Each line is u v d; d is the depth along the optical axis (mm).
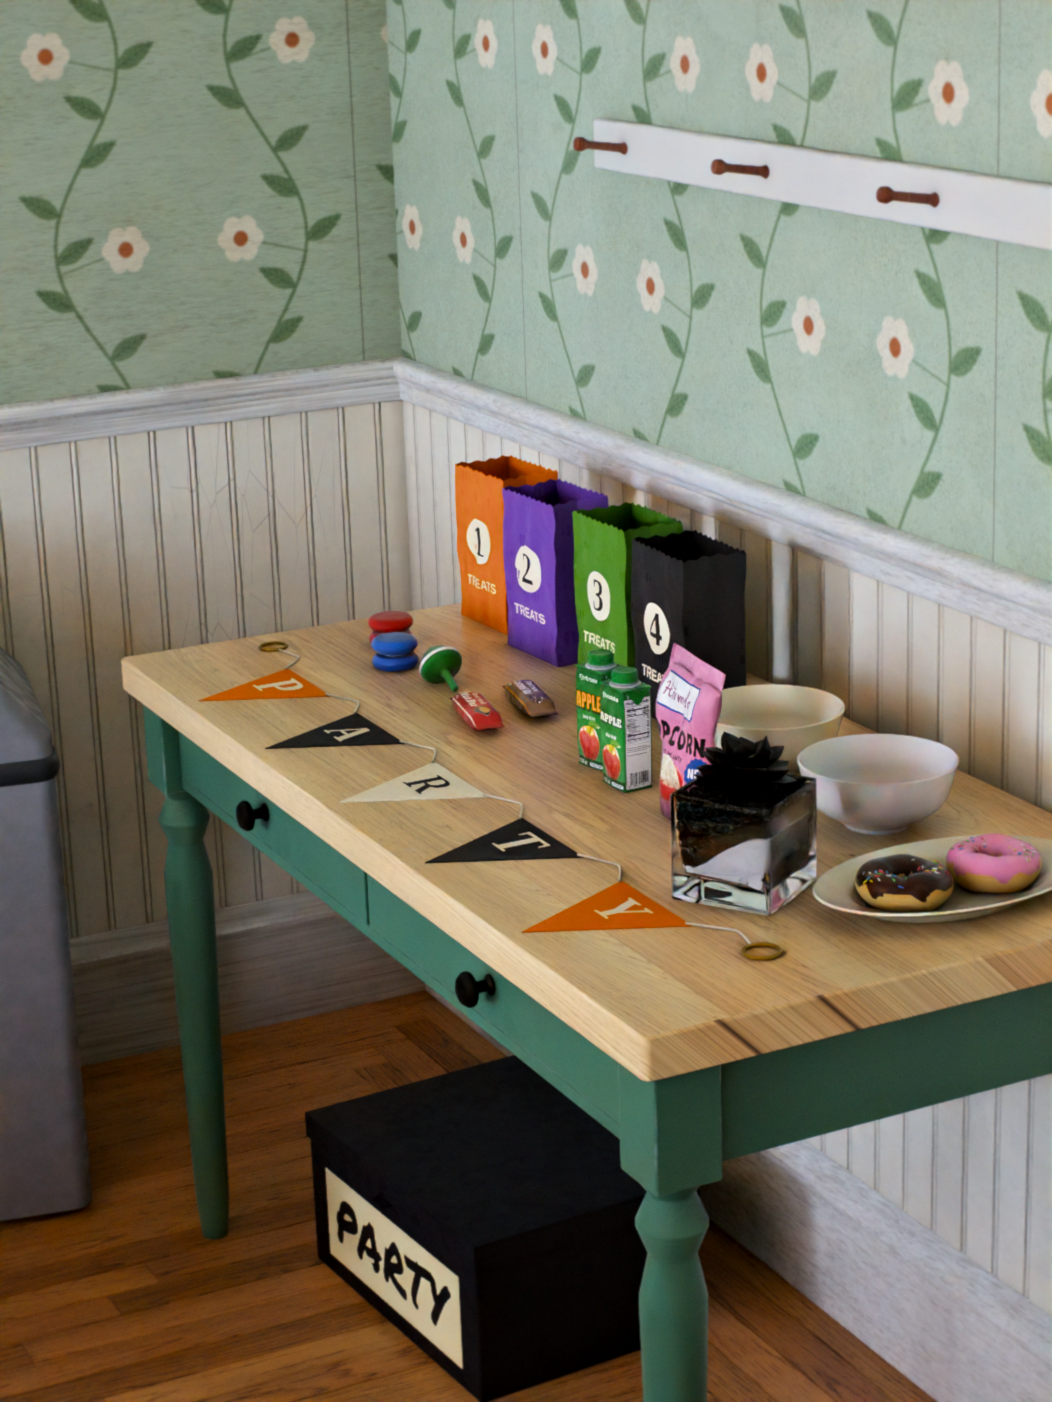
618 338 3430
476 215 3735
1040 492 2704
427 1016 4200
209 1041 3457
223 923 4116
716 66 3118
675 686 2701
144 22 3740
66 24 3694
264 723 3084
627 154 3299
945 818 2714
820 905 2506
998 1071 2471
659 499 3394
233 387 3900
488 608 3427
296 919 4159
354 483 4044
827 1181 3270
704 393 3262
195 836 3380
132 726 3983
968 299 2759
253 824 3066
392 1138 3353
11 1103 3536
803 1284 3353
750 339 3148
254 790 3109
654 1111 2287
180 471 3919
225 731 3061
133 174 3786
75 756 3954
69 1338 3315
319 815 2827
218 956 4119
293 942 4170
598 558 3127
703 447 3284
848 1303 3261
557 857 2644
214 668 3299
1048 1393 2908
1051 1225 2879
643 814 2755
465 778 2880
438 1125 3383
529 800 2807
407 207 3932
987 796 2772
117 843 4016
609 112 3358
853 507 3011
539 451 3662
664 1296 2355
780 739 2794
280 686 3214
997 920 2456
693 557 3071
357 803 2816
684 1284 2354
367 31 3885
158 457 3899
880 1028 2399
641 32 3258
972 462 2798
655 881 2578
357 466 4039
